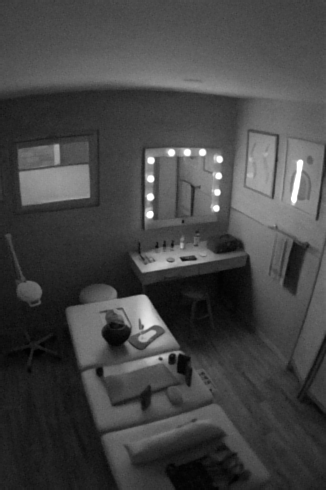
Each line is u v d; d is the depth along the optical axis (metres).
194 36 0.646
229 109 2.869
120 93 2.455
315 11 0.326
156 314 2.422
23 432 1.894
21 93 1.879
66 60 0.925
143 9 0.446
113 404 1.594
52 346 2.872
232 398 2.343
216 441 1.365
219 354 2.855
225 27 0.538
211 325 3.195
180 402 1.605
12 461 1.618
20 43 0.586
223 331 3.176
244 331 3.167
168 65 1.144
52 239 2.769
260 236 2.897
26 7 0.354
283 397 2.298
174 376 1.803
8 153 2.345
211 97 2.753
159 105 2.622
